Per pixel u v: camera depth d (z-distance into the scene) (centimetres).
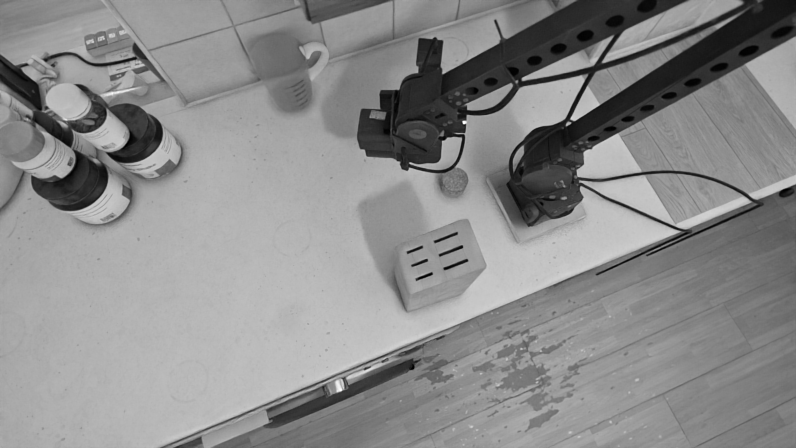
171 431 67.9
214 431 81.6
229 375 70.7
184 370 70.8
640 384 157.8
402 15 87.0
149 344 72.0
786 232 177.9
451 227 56.7
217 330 72.9
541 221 76.9
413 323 73.9
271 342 72.5
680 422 153.9
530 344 161.6
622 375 158.7
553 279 76.9
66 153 67.5
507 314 165.0
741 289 169.8
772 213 180.5
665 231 80.1
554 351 161.0
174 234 78.2
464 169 83.4
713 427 153.6
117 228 78.3
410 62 91.2
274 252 77.4
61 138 74.4
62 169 67.4
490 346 161.0
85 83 99.6
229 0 69.5
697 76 44.4
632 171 84.0
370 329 73.4
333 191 81.5
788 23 37.3
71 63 101.2
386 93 70.0
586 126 56.8
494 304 75.3
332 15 42.0
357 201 80.9
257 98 87.7
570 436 151.8
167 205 79.9
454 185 78.0
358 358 71.9
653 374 159.0
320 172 82.7
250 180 81.9
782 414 155.4
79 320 73.0
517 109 88.0
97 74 100.4
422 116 53.0
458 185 78.0
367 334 73.2
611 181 83.2
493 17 95.5
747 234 177.2
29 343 71.7
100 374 70.4
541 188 67.6
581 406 155.0
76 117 61.7
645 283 169.9
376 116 61.2
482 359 159.5
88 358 71.1
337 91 88.6
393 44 92.7
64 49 200.3
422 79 52.7
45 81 96.4
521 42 44.1
